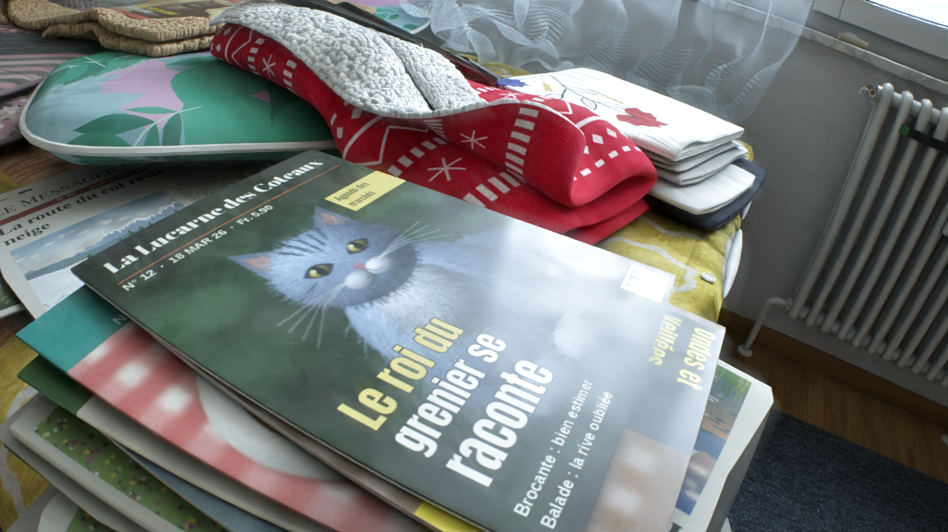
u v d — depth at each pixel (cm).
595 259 34.4
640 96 81.6
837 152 107.9
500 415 22.8
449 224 35.6
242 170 56.0
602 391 24.8
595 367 26.1
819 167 111.6
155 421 20.4
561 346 27.1
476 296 29.5
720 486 23.9
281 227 32.5
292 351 24.1
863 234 107.7
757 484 96.9
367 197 37.2
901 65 90.6
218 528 19.6
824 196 113.5
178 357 23.3
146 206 47.5
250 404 21.6
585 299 30.7
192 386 22.4
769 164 117.6
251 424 21.4
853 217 107.1
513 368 25.3
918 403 117.2
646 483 21.1
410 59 56.5
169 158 47.9
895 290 107.6
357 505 19.2
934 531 87.8
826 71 102.0
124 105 46.7
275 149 51.5
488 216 37.2
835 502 93.5
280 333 24.9
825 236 109.5
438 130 48.1
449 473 20.1
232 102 53.0
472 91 59.5
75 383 22.0
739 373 31.1
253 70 59.6
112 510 19.8
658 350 28.5
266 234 31.7
